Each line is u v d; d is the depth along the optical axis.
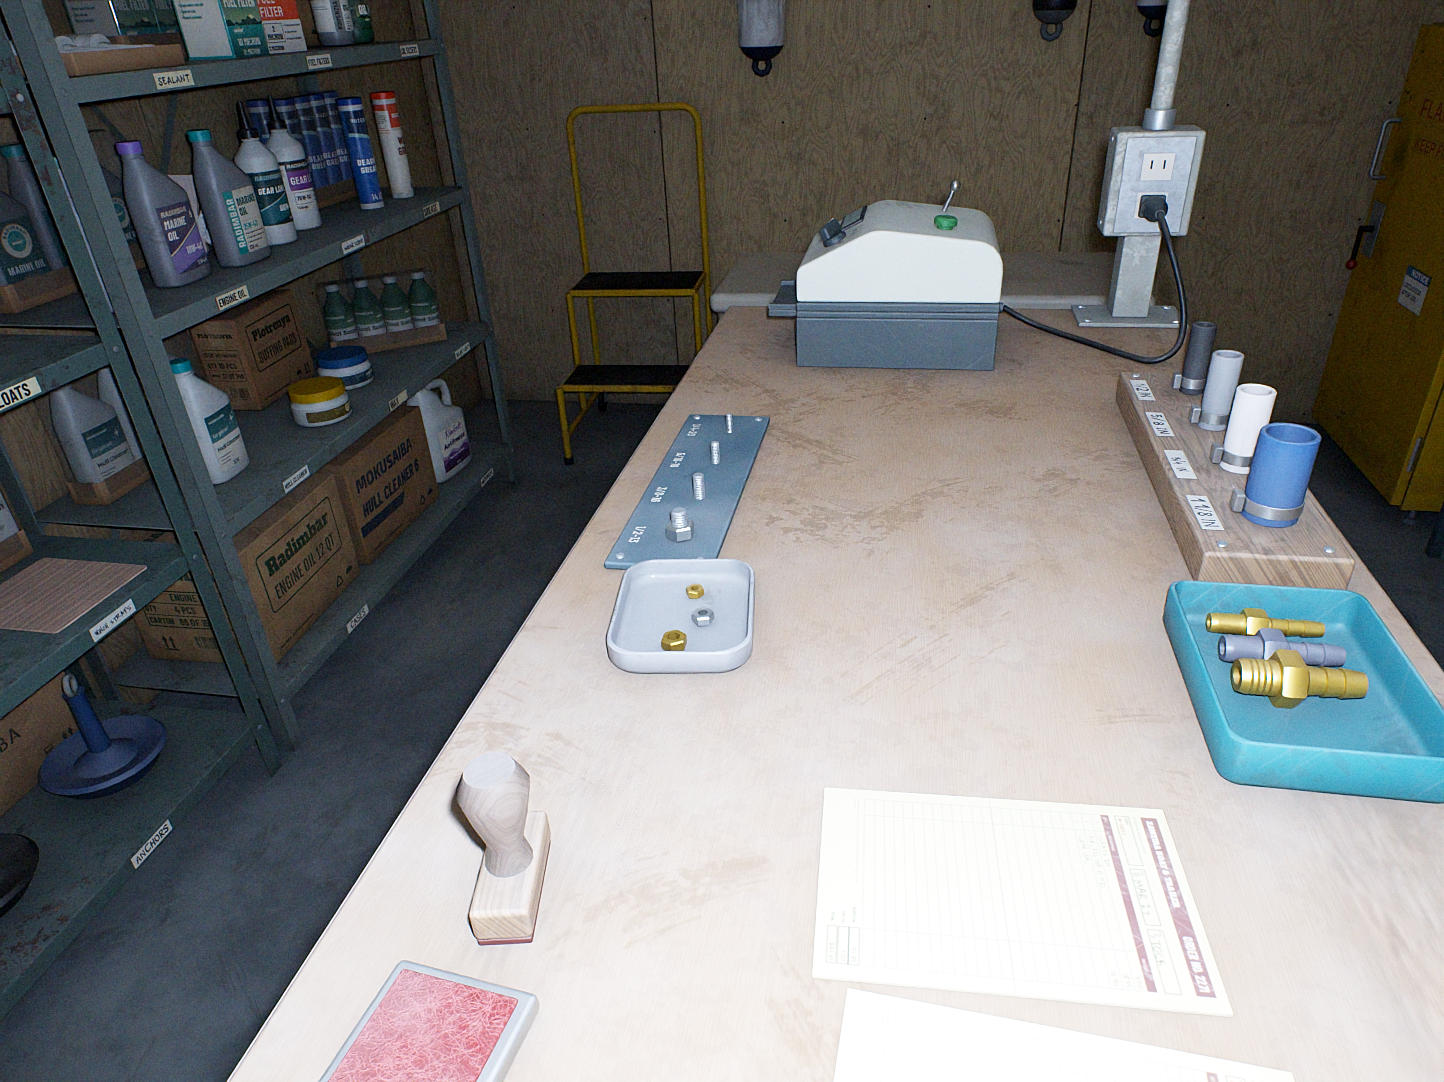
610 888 0.439
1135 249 1.080
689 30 2.756
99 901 1.430
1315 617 0.579
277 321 2.155
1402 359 2.371
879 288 0.980
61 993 1.423
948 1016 0.374
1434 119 2.283
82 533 1.831
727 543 0.710
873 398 0.948
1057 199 2.796
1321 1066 0.353
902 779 0.491
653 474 0.820
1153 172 1.028
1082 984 0.384
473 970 0.405
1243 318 2.863
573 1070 0.365
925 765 0.499
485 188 3.103
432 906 0.434
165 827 1.551
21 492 1.658
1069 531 0.703
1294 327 2.849
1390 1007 0.372
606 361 3.330
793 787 0.489
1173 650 0.567
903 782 0.489
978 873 0.434
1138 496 0.745
